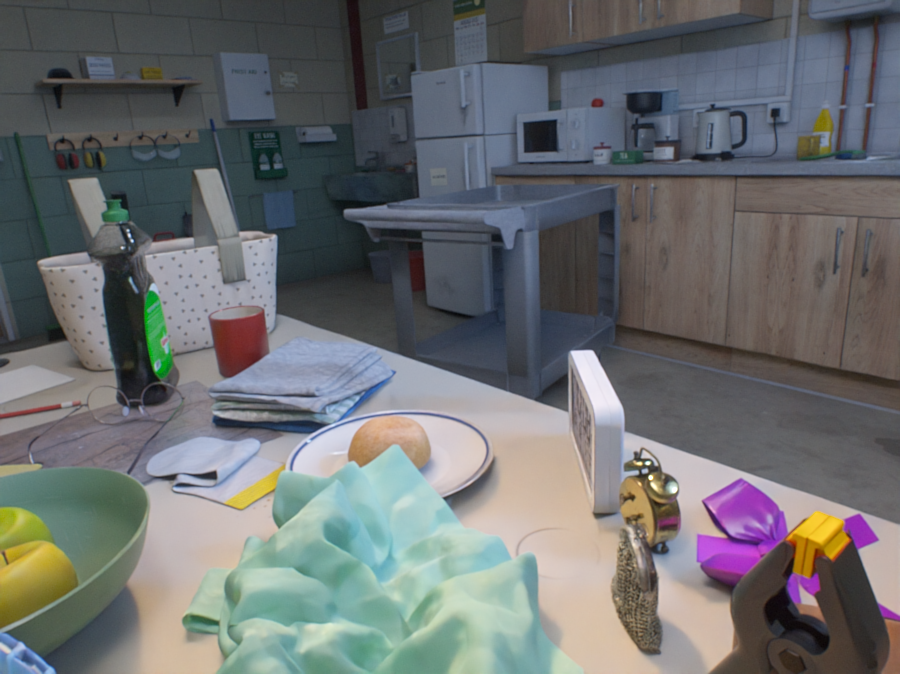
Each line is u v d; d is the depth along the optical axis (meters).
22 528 0.463
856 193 2.216
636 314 3.020
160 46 4.330
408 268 2.470
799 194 2.357
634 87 3.369
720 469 0.614
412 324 2.539
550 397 2.679
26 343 3.986
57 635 0.386
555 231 3.270
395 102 4.893
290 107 5.029
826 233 2.319
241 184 4.880
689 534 0.519
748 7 2.641
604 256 2.866
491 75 3.434
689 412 2.458
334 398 0.744
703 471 0.613
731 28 2.943
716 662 0.393
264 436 0.744
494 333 3.025
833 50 2.651
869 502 1.811
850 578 0.278
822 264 2.354
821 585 0.278
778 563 0.291
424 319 3.976
